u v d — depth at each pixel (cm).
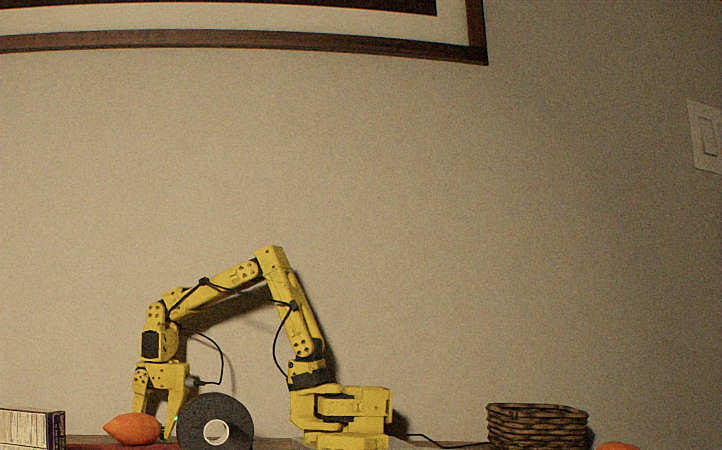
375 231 126.8
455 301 127.8
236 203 127.2
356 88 123.6
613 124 121.7
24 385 132.8
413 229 126.5
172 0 121.6
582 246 125.3
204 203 127.4
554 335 127.7
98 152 127.0
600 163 122.9
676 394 127.9
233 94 124.7
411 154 124.7
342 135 124.8
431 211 125.9
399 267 127.4
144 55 124.3
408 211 126.1
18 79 125.7
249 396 131.5
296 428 131.9
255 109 124.9
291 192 126.6
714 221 122.8
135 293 130.0
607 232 124.6
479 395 129.7
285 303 109.5
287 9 121.0
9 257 130.0
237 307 129.6
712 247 123.6
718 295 124.8
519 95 122.1
